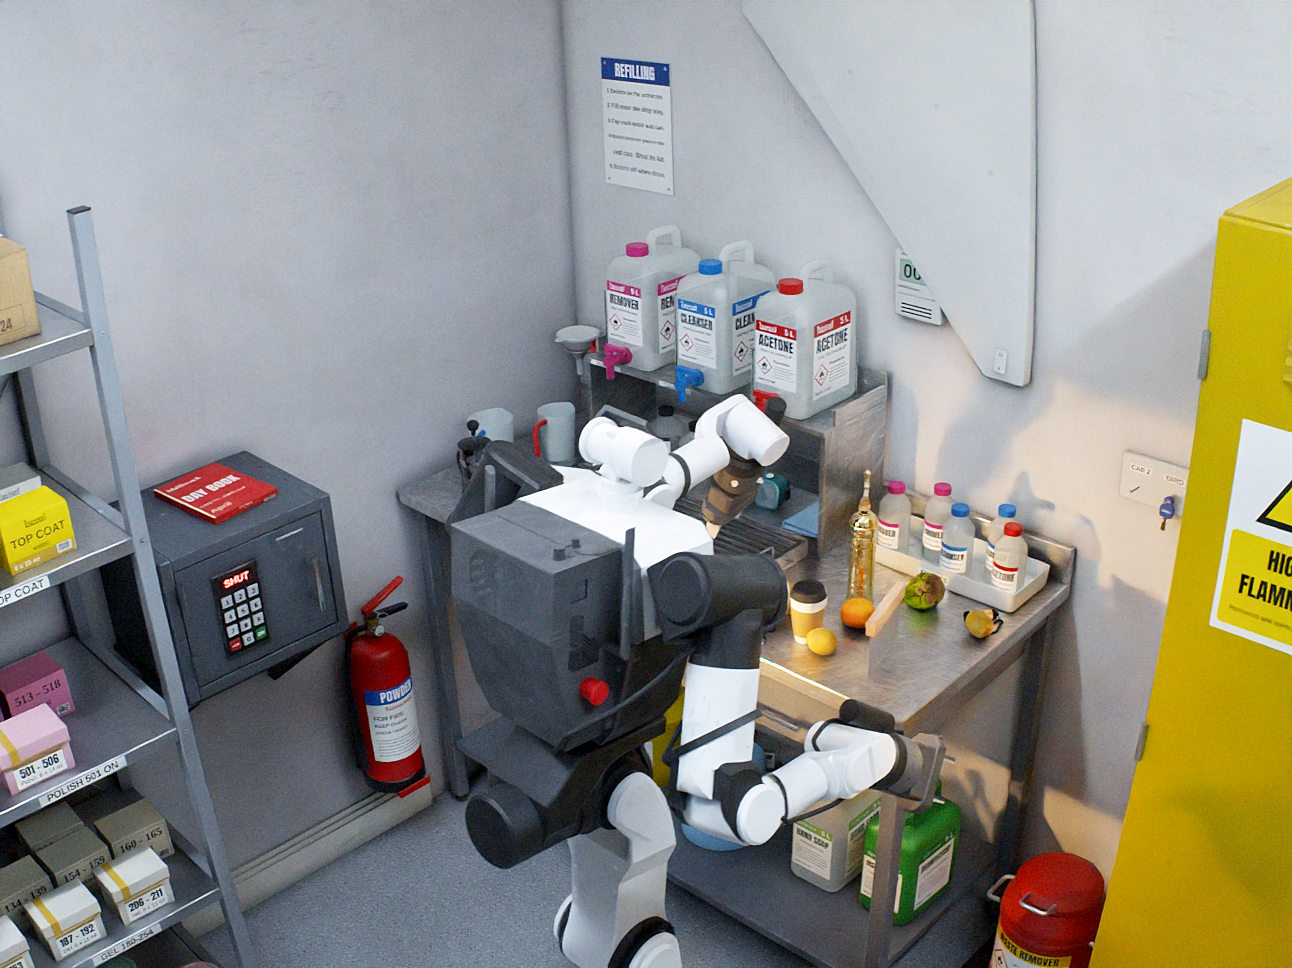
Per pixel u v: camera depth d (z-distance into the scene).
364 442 3.004
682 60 2.846
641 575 1.713
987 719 2.857
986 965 2.761
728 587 1.635
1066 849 2.806
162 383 2.590
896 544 2.670
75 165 2.318
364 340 2.924
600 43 2.998
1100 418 2.421
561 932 2.133
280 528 2.510
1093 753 2.675
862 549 2.486
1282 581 1.768
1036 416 2.524
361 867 3.238
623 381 3.137
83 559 2.072
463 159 2.974
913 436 2.756
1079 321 2.386
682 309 2.781
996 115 2.327
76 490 2.301
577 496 1.872
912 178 2.487
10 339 1.933
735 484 2.355
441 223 2.983
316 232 2.753
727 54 2.754
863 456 2.740
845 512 2.750
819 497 2.682
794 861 2.854
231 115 2.525
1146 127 2.154
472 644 1.834
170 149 2.452
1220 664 1.885
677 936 2.994
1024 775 2.759
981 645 2.403
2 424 2.357
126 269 2.460
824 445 2.627
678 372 2.769
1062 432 2.493
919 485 2.787
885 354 2.737
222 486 2.581
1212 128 2.066
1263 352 1.685
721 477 2.365
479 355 3.178
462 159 2.972
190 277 2.568
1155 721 2.002
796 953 2.688
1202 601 1.877
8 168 2.222
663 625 1.665
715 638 1.660
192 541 2.412
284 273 2.725
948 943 2.913
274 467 2.689
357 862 3.255
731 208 2.897
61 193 2.314
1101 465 2.453
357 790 3.280
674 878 2.904
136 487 2.110
